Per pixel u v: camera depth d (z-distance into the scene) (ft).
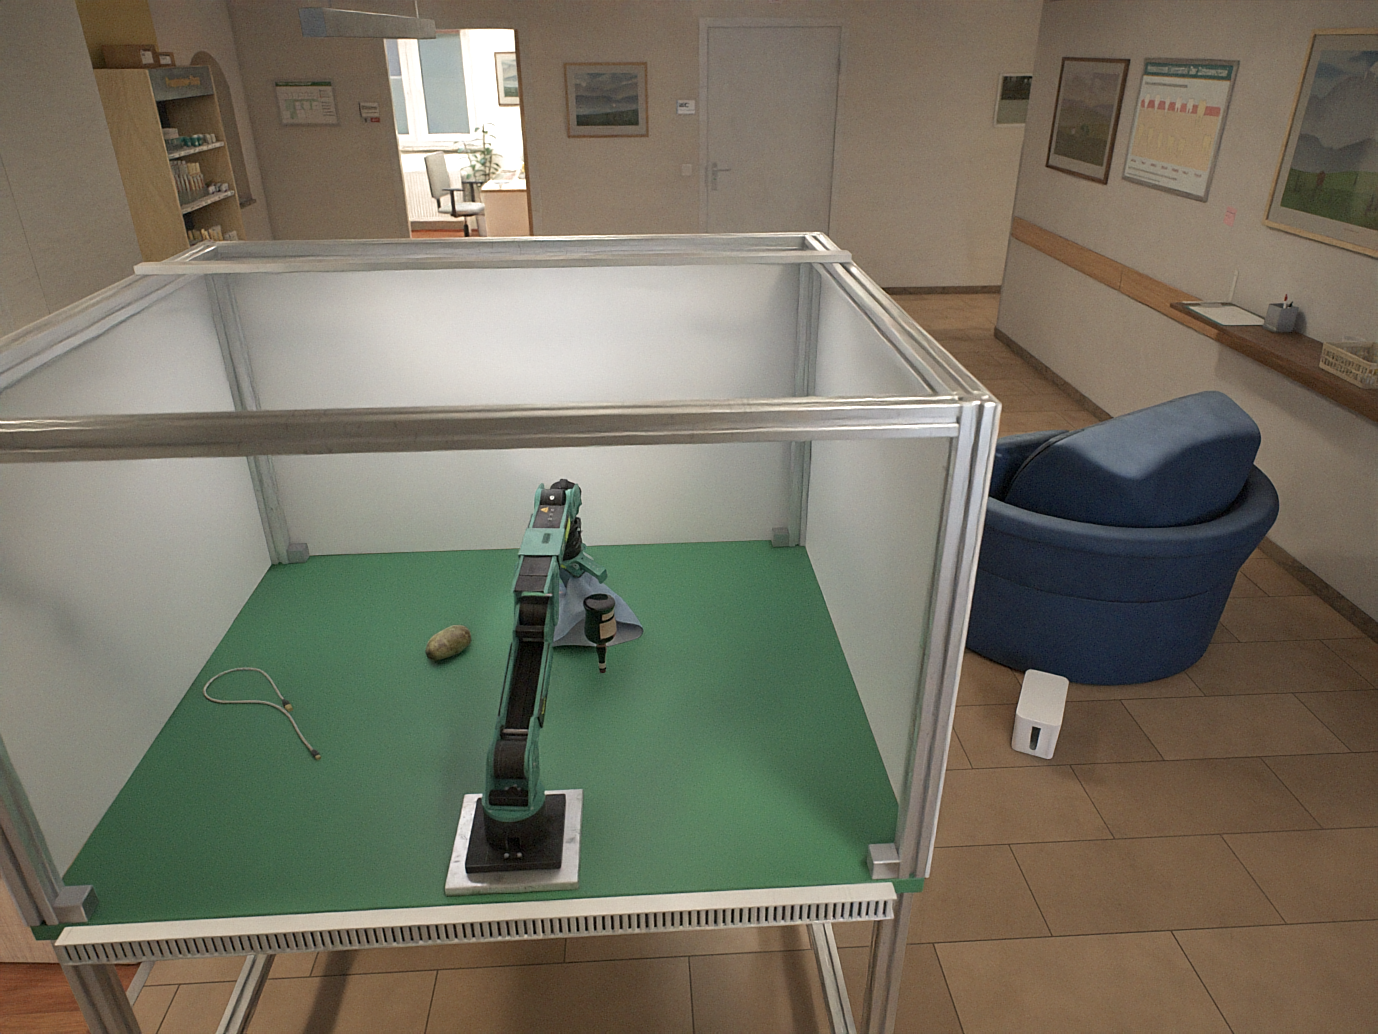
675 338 6.923
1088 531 9.566
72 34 6.236
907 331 4.441
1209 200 14.346
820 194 25.484
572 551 5.986
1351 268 11.551
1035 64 20.309
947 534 3.745
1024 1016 7.021
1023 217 21.186
